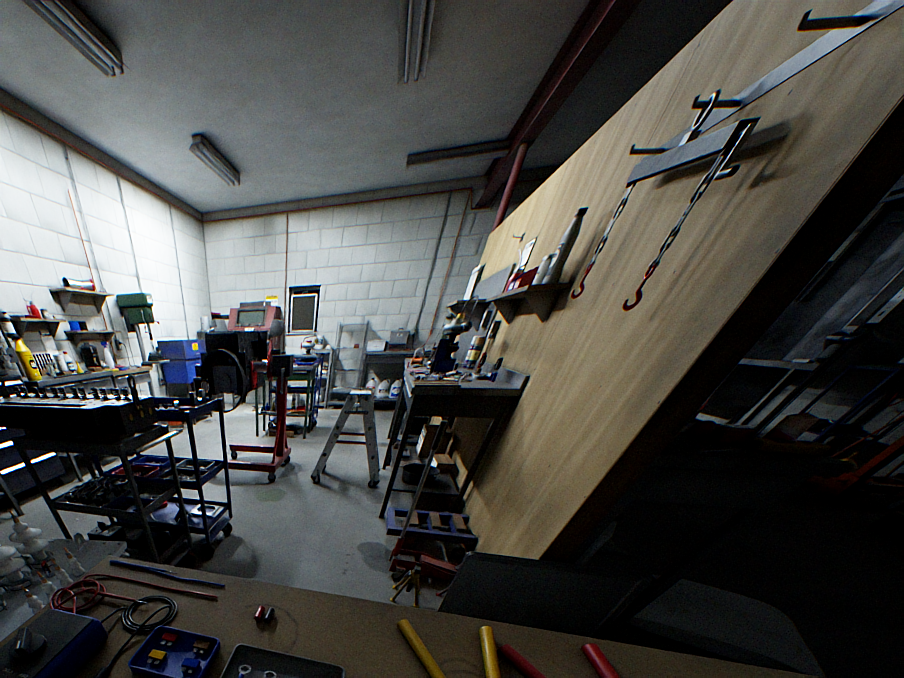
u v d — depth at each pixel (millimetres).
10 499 2662
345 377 6148
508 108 2925
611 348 1153
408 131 3221
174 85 2542
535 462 1496
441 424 1408
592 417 1175
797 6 769
